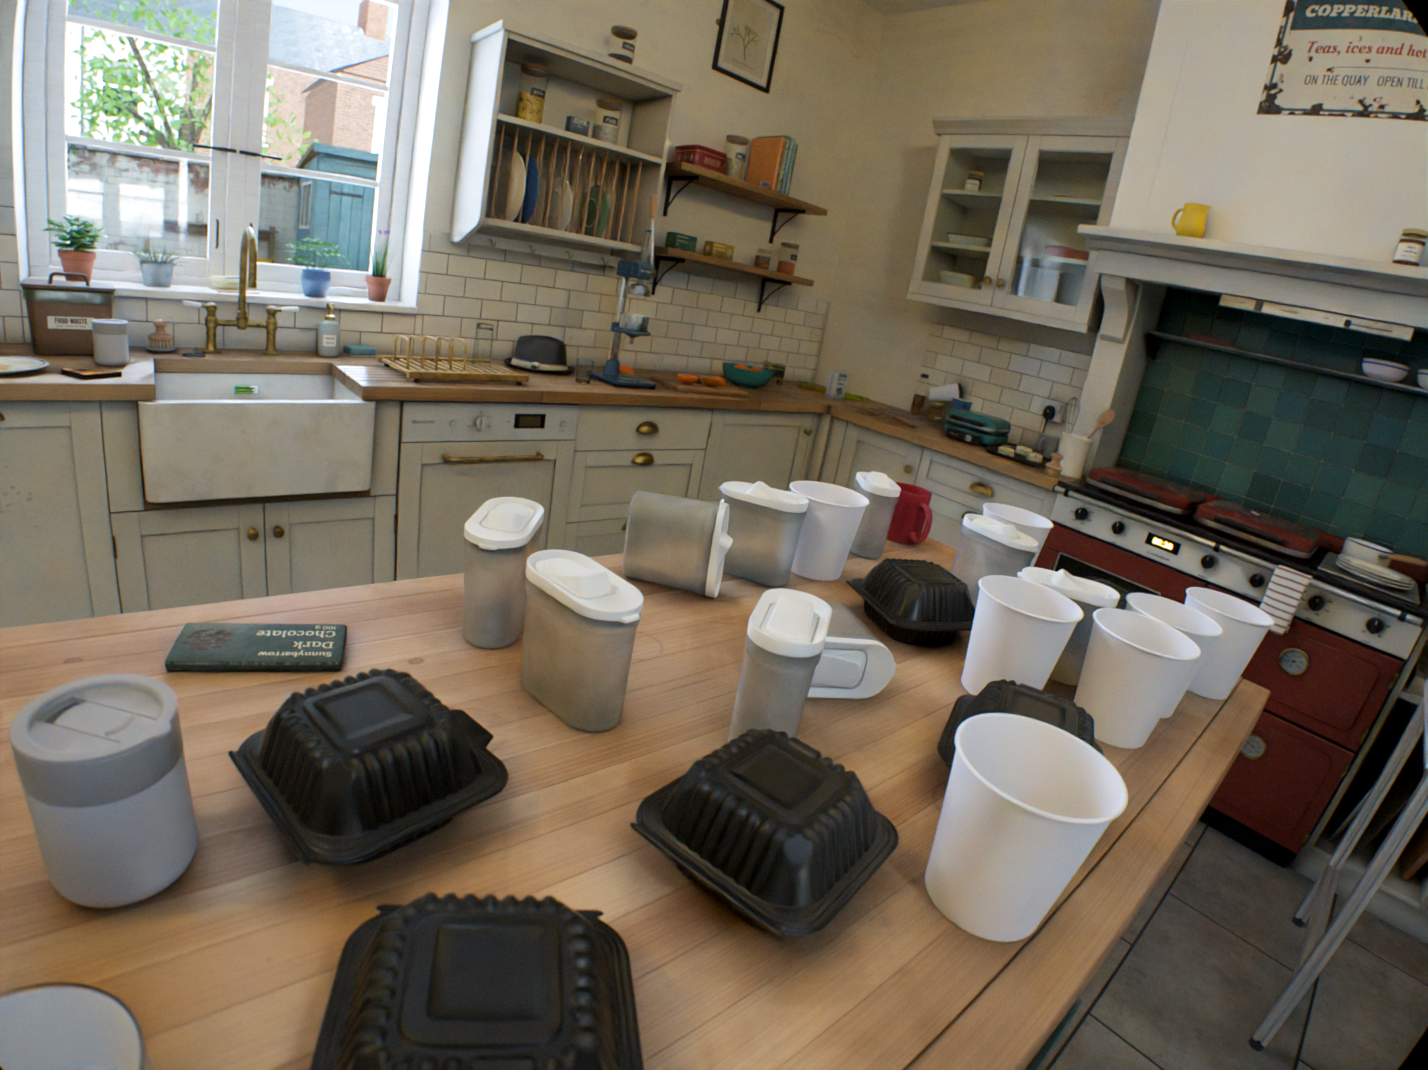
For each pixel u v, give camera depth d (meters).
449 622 0.747
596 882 0.453
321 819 0.393
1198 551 2.015
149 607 1.700
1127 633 0.786
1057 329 2.887
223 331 2.073
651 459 2.609
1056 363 2.901
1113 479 2.250
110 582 1.612
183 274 2.114
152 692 0.373
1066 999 0.409
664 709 0.666
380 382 1.931
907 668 0.831
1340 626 1.727
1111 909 0.490
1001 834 0.422
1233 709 0.856
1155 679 0.686
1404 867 1.722
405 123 2.369
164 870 0.358
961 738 0.489
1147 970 1.497
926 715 0.733
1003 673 0.755
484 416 2.139
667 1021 0.364
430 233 2.390
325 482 1.856
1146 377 2.618
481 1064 0.251
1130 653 0.692
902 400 3.528
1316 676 1.765
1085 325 2.495
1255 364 2.310
